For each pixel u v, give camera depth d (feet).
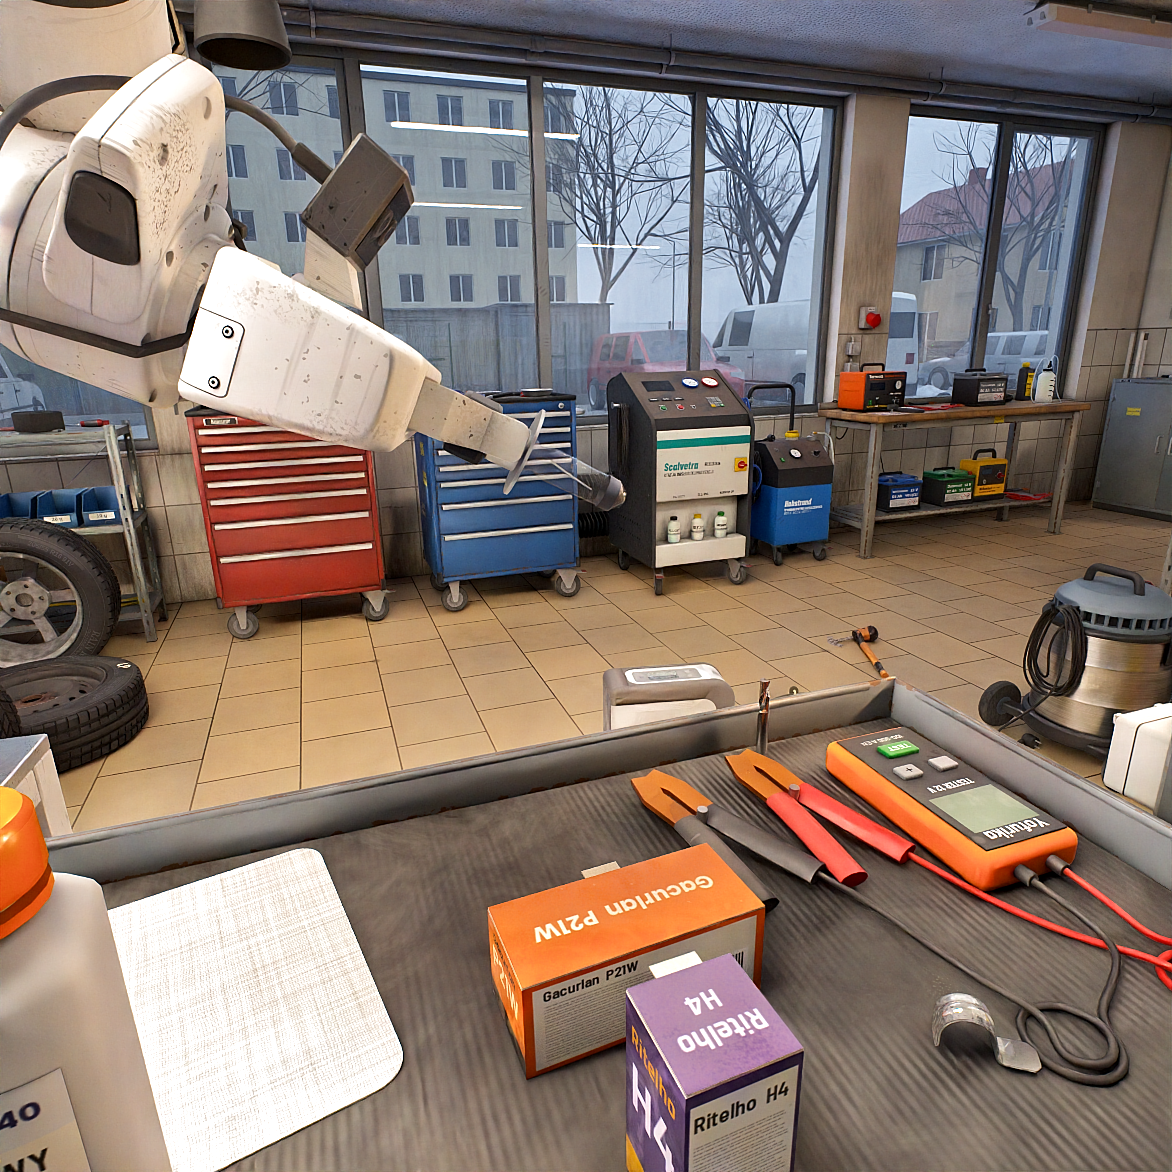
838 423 14.264
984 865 1.603
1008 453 16.258
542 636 10.559
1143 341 17.322
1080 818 1.820
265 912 1.617
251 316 0.765
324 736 7.922
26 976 0.643
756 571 13.382
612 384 12.604
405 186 1.001
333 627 11.091
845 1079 1.226
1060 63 13.600
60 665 8.412
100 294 0.877
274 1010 1.374
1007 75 14.155
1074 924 1.540
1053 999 1.366
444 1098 1.210
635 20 11.423
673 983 1.015
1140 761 2.211
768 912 1.576
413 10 10.924
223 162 0.949
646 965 1.273
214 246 0.974
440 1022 1.347
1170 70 14.084
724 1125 0.902
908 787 1.846
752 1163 0.942
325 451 10.232
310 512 10.382
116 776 7.248
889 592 12.091
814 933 1.532
